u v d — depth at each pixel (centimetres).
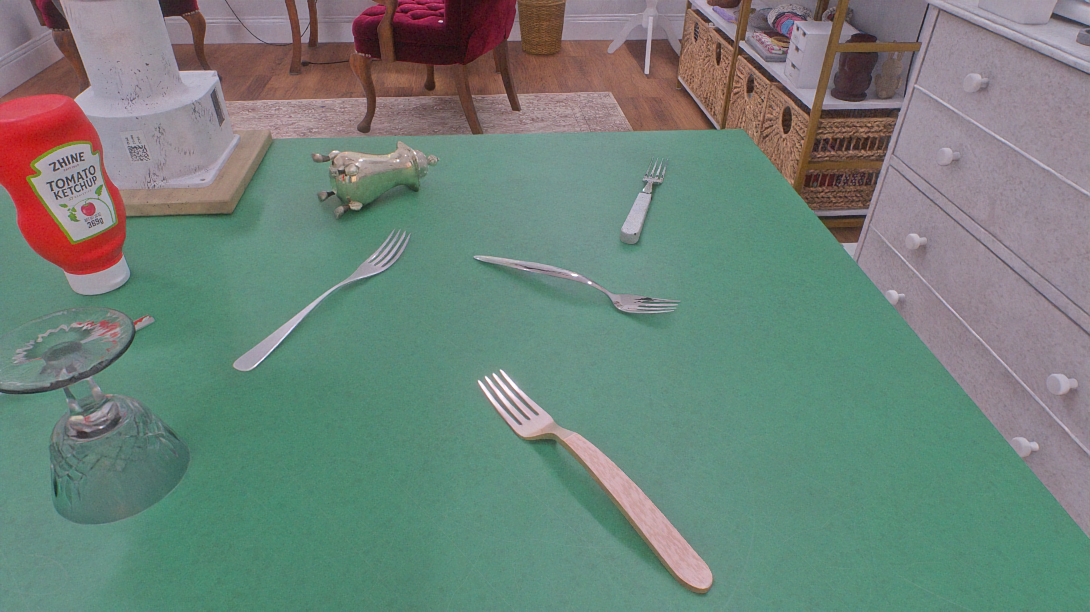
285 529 39.9
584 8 385.2
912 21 206.0
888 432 47.0
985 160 112.0
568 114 297.9
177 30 370.0
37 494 41.6
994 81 109.3
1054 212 99.0
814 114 196.2
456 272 61.9
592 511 41.3
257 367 51.2
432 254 64.3
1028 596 37.3
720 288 60.6
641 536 39.0
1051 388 97.1
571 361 52.4
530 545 39.3
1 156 49.3
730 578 37.9
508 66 291.4
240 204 71.5
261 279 60.5
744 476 43.7
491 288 60.0
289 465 43.7
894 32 215.1
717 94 274.0
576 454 42.2
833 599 37.0
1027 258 104.2
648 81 337.0
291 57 357.9
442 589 37.1
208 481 42.6
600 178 77.9
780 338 55.1
